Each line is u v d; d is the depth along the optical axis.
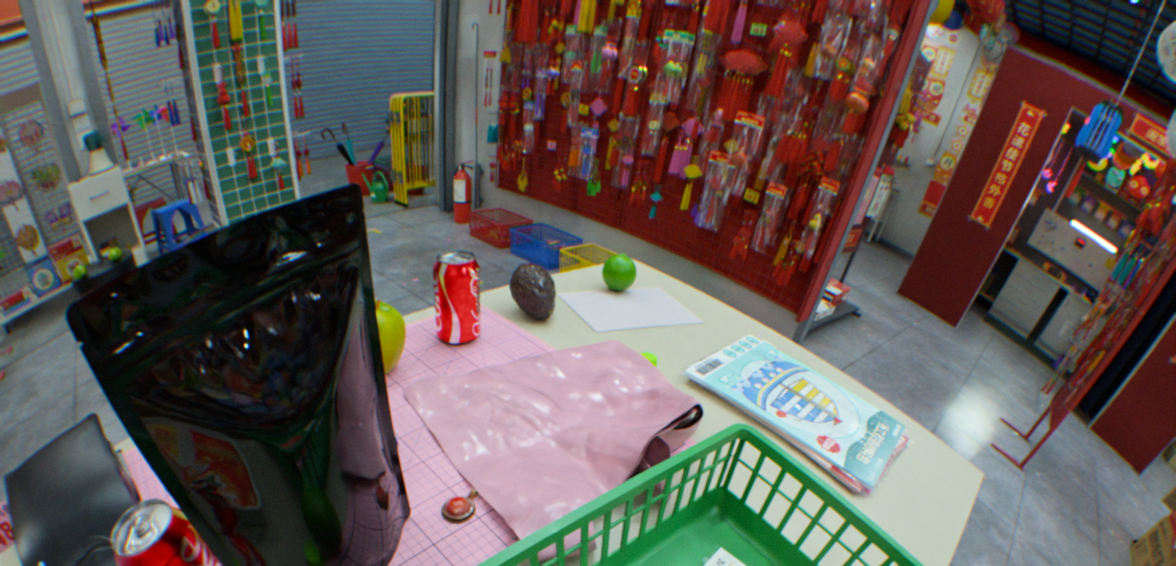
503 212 2.899
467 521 0.441
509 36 1.971
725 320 0.787
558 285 0.783
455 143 2.846
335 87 4.254
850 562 0.402
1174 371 2.135
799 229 1.781
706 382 0.613
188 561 0.272
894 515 0.539
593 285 0.800
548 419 0.530
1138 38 1.242
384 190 3.281
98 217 1.533
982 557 1.668
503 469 0.468
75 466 0.330
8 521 0.327
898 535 0.519
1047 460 2.350
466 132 2.712
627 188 2.212
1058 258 3.567
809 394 0.642
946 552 0.516
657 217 2.231
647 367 0.630
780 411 0.600
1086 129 0.828
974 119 3.369
